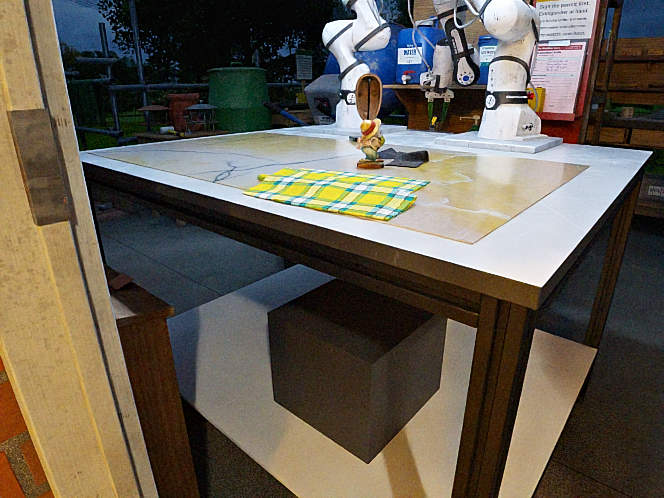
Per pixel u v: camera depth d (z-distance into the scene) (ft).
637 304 6.944
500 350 1.419
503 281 1.274
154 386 2.667
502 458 1.603
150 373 2.623
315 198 2.072
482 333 1.409
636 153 3.694
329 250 1.794
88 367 1.258
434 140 4.499
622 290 7.437
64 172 1.123
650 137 9.429
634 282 7.733
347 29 4.863
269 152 3.670
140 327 2.500
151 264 8.725
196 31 81.977
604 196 2.200
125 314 2.424
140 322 2.471
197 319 5.152
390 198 1.984
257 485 3.827
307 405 3.449
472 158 3.314
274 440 3.363
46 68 1.033
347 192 2.092
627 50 10.522
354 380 2.962
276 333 3.457
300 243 1.907
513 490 2.897
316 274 6.377
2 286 1.068
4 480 1.300
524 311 1.289
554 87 5.851
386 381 3.026
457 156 3.409
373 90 4.339
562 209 1.963
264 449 3.277
